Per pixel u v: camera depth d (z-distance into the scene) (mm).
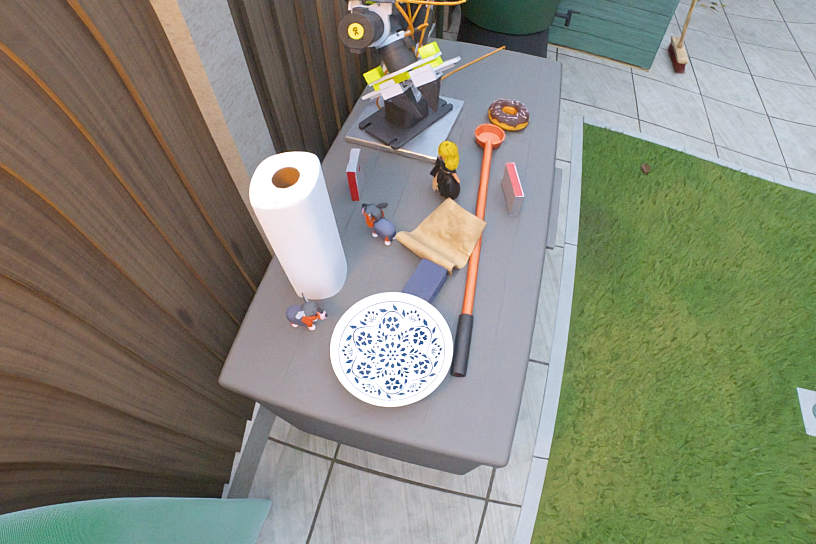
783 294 1459
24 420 427
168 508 585
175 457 754
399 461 1188
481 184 914
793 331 1376
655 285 1478
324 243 671
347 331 733
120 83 466
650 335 1380
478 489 1147
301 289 766
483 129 998
